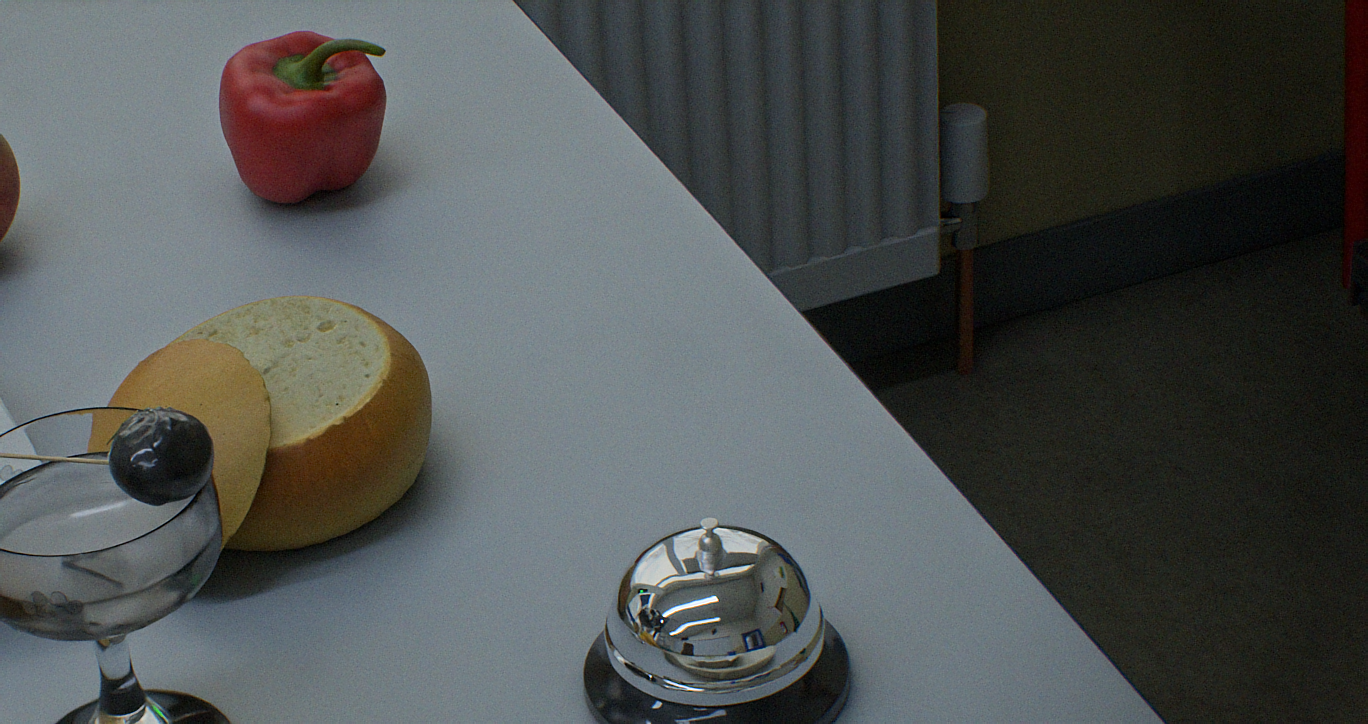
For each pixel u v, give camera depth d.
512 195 1.440
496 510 1.227
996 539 1.176
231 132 1.427
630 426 1.268
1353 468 2.436
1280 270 2.700
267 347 1.247
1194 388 2.556
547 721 1.113
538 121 1.500
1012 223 2.629
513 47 1.571
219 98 1.448
